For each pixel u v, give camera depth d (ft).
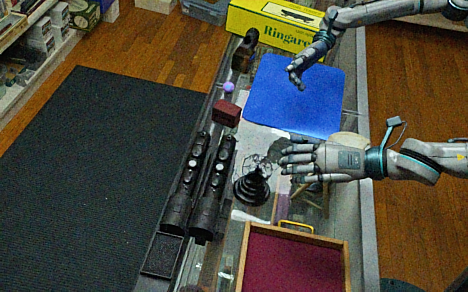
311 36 5.233
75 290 6.227
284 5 5.538
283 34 5.363
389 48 11.968
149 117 8.919
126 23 11.342
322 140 2.905
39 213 7.042
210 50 10.944
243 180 3.700
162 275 2.920
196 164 3.550
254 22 5.423
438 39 12.585
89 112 8.807
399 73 11.155
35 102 8.856
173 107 9.228
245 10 5.375
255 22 5.417
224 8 12.525
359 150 2.798
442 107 10.332
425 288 6.933
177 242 3.102
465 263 7.354
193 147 3.756
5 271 6.320
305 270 3.303
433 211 8.056
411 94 10.568
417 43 12.310
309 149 2.843
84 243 6.752
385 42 12.171
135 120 8.801
